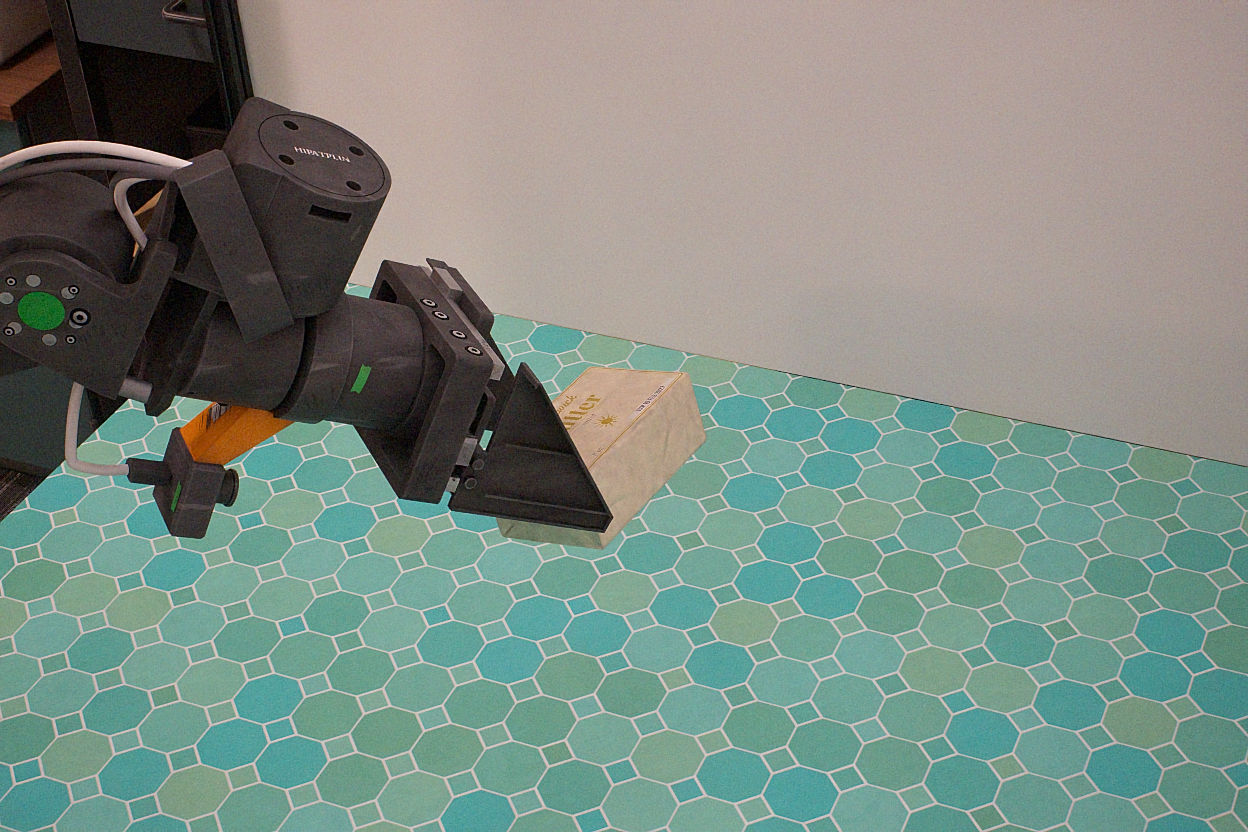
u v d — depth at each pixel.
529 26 1.541
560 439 0.922
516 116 1.594
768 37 1.463
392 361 0.892
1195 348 1.467
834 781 1.282
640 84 1.530
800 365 1.620
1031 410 1.555
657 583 1.438
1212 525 1.457
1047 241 1.466
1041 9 1.368
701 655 1.378
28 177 0.846
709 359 1.650
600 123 1.565
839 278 1.557
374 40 1.608
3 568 1.488
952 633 1.382
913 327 1.555
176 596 1.454
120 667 1.399
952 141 1.451
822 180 1.513
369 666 1.386
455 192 1.662
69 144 0.827
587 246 1.639
